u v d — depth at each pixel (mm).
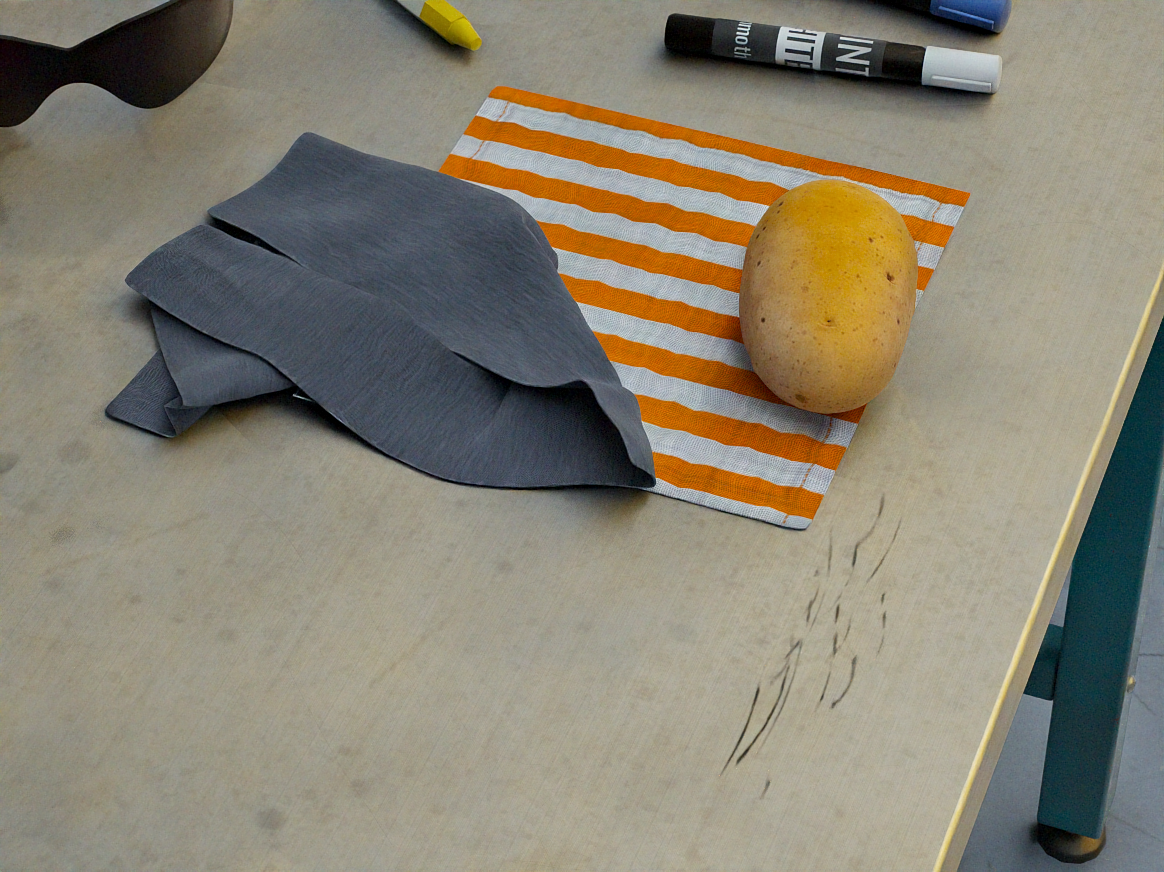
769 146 1193
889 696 992
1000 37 1239
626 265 1143
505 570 1035
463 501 1059
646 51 1238
